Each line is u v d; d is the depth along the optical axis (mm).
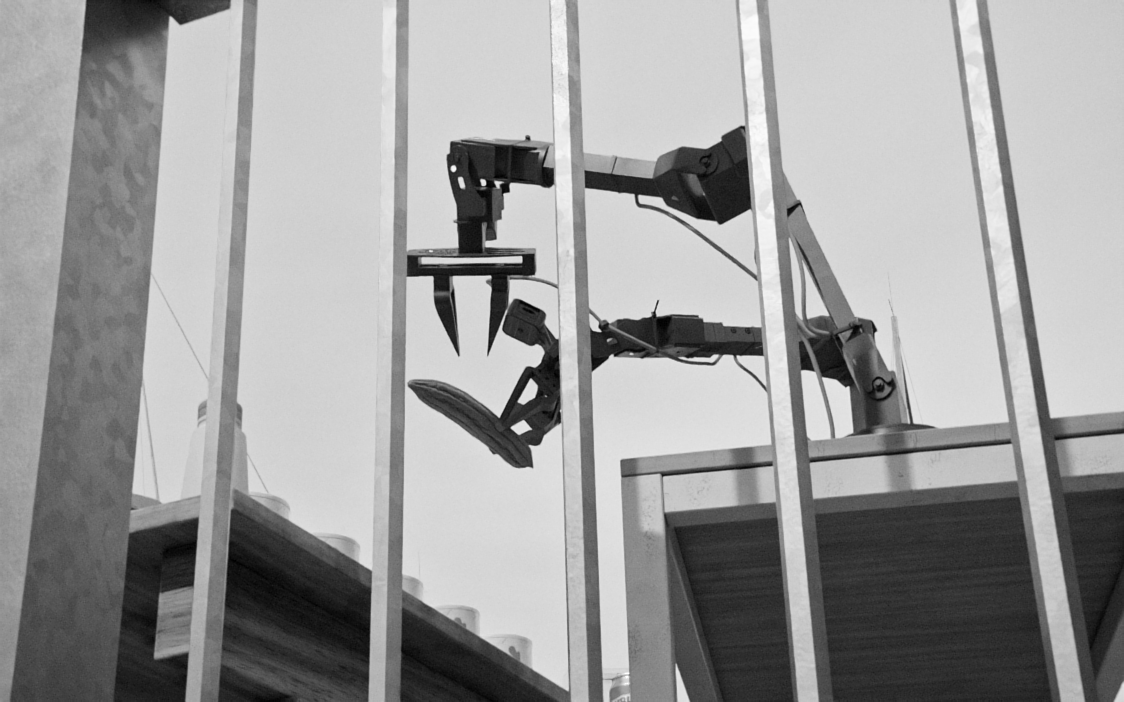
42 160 1021
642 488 1378
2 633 898
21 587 904
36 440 939
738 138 1736
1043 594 706
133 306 1040
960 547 1554
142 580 1461
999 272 766
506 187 1912
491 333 1920
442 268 1903
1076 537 1538
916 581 1634
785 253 823
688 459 1381
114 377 1009
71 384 971
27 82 1053
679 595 1547
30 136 1034
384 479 870
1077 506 1471
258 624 1440
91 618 949
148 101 1099
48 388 952
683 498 1370
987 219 778
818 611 749
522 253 1897
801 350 2157
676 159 1747
